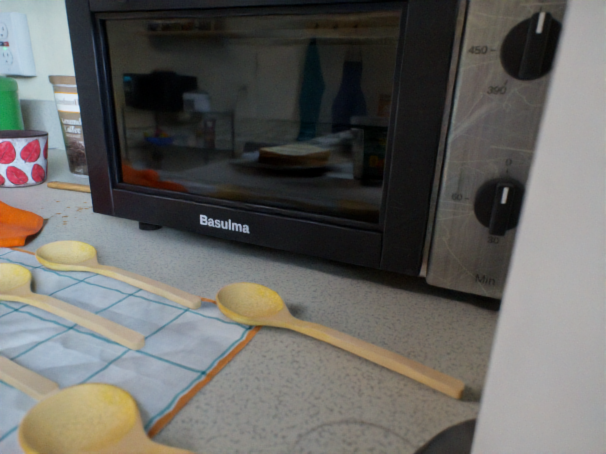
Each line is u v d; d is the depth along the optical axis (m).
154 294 0.306
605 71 0.076
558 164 0.088
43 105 0.893
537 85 0.239
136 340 0.239
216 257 0.377
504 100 0.247
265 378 0.224
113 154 0.387
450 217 0.278
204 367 0.229
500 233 0.245
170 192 0.373
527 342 0.097
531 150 0.249
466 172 0.266
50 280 0.321
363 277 0.348
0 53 0.881
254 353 0.244
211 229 0.361
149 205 0.382
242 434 0.188
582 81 0.082
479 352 0.254
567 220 0.084
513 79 0.242
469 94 0.253
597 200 0.077
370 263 0.309
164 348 0.244
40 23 0.859
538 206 0.095
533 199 0.099
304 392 0.214
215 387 0.216
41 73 0.897
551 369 0.089
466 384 0.225
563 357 0.086
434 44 0.252
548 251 0.090
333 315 0.288
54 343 0.244
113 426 0.181
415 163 0.276
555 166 0.089
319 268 0.362
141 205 0.386
